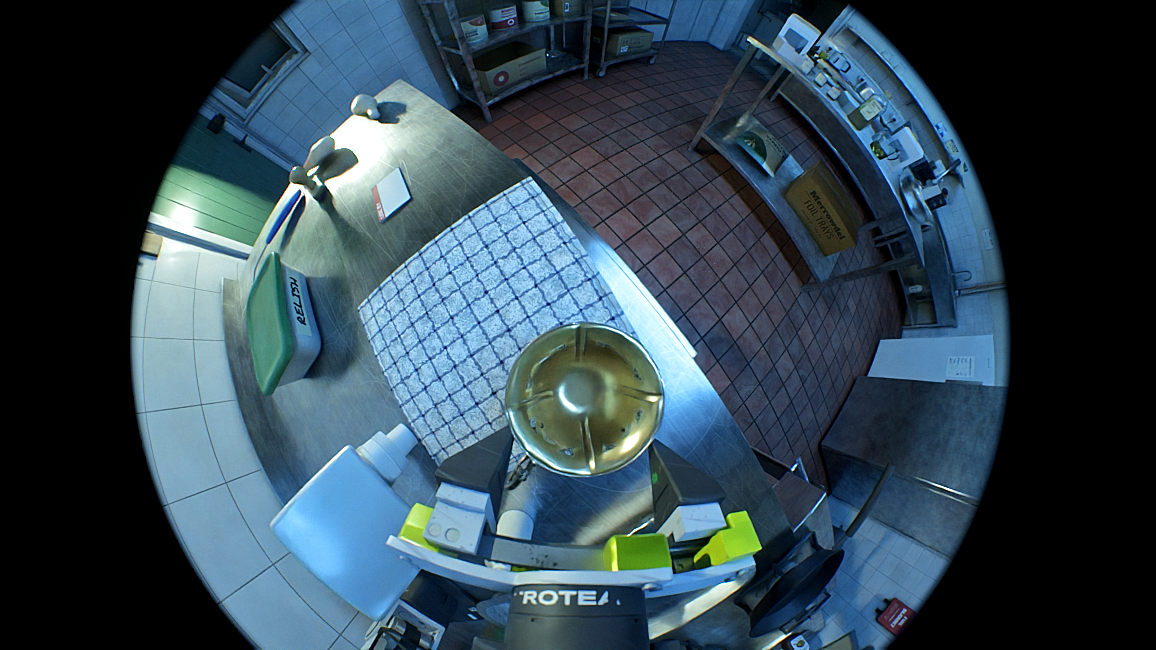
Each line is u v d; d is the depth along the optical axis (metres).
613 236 1.143
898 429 0.525
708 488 0.097
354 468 0.140
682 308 1.139
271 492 0.159
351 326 0.229
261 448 0.181
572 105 1.163
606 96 1.168
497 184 0.234
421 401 0.224
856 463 0.747
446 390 0.224
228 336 0.176
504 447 0.122
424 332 0.225
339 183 0.233
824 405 1.136
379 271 0.231
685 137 1.164
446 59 0.718
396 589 0.102
